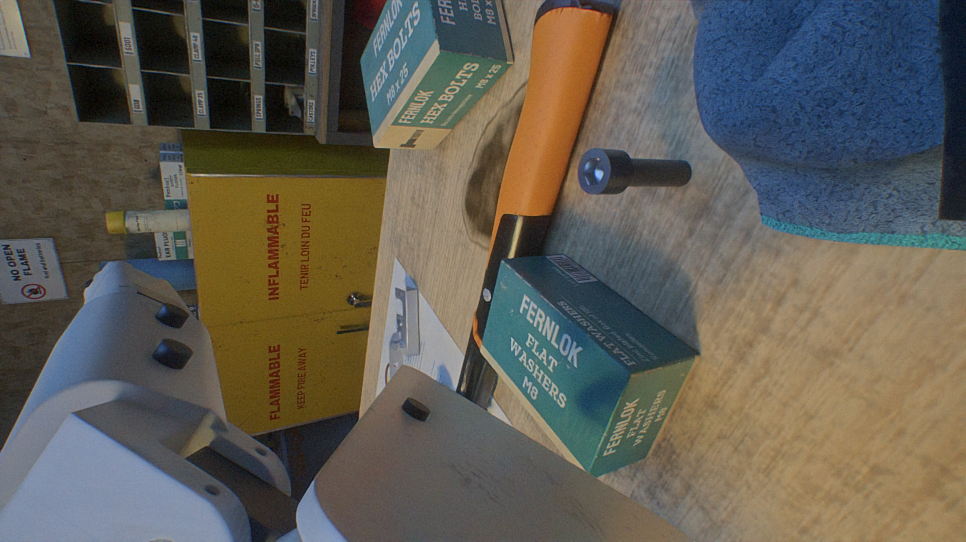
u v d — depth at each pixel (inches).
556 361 9.00
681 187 8.37
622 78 9.27
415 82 12.31
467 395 14.47
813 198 6.31
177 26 57.63
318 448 80.01
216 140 59.72
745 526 7.91
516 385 10.25
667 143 8.54
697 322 8.34
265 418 73.71
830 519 6.79
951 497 5.64
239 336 63.79
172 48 58.55
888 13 4.81
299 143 64.74
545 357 9.28
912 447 5.91
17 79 53.98
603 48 9.62
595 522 2.90
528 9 11.53
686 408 8.69
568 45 8.99
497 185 13.33
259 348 66.27
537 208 10.69
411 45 12.32
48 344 70.93
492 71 12.30
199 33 49.79
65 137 58.74
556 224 11.35
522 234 11.02
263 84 55.05
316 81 57.46
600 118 9.85
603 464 8.61
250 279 60.09
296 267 62.14
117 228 52.54
